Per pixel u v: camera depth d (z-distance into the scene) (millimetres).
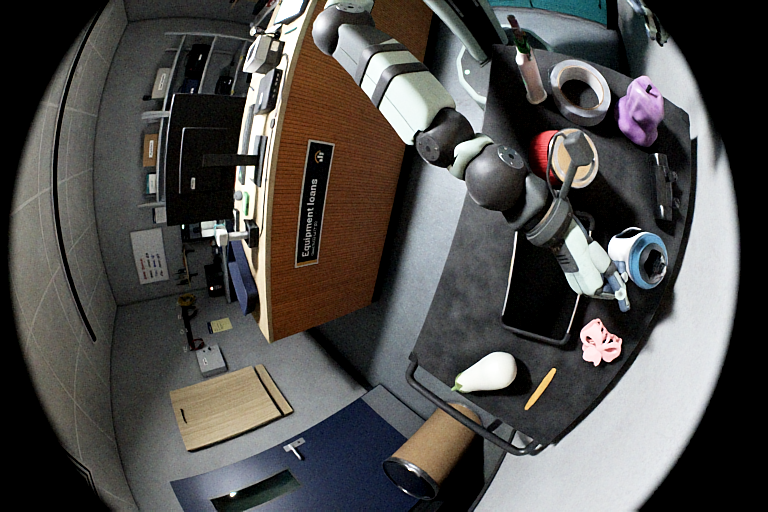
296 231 1021
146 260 1930
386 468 1048
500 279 391
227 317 2391
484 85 781
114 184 1313
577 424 293
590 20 311
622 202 208
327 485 966
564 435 314
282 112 731
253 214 992
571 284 195
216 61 1616
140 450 573
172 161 595
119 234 1543
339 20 185
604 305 247
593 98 197
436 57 1112
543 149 220
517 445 545
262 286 1029
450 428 1153
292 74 675
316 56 699
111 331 1290
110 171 1211
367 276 1553
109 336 1199
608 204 229
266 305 1039
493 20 491
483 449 1229
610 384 260
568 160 187
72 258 670
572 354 290
